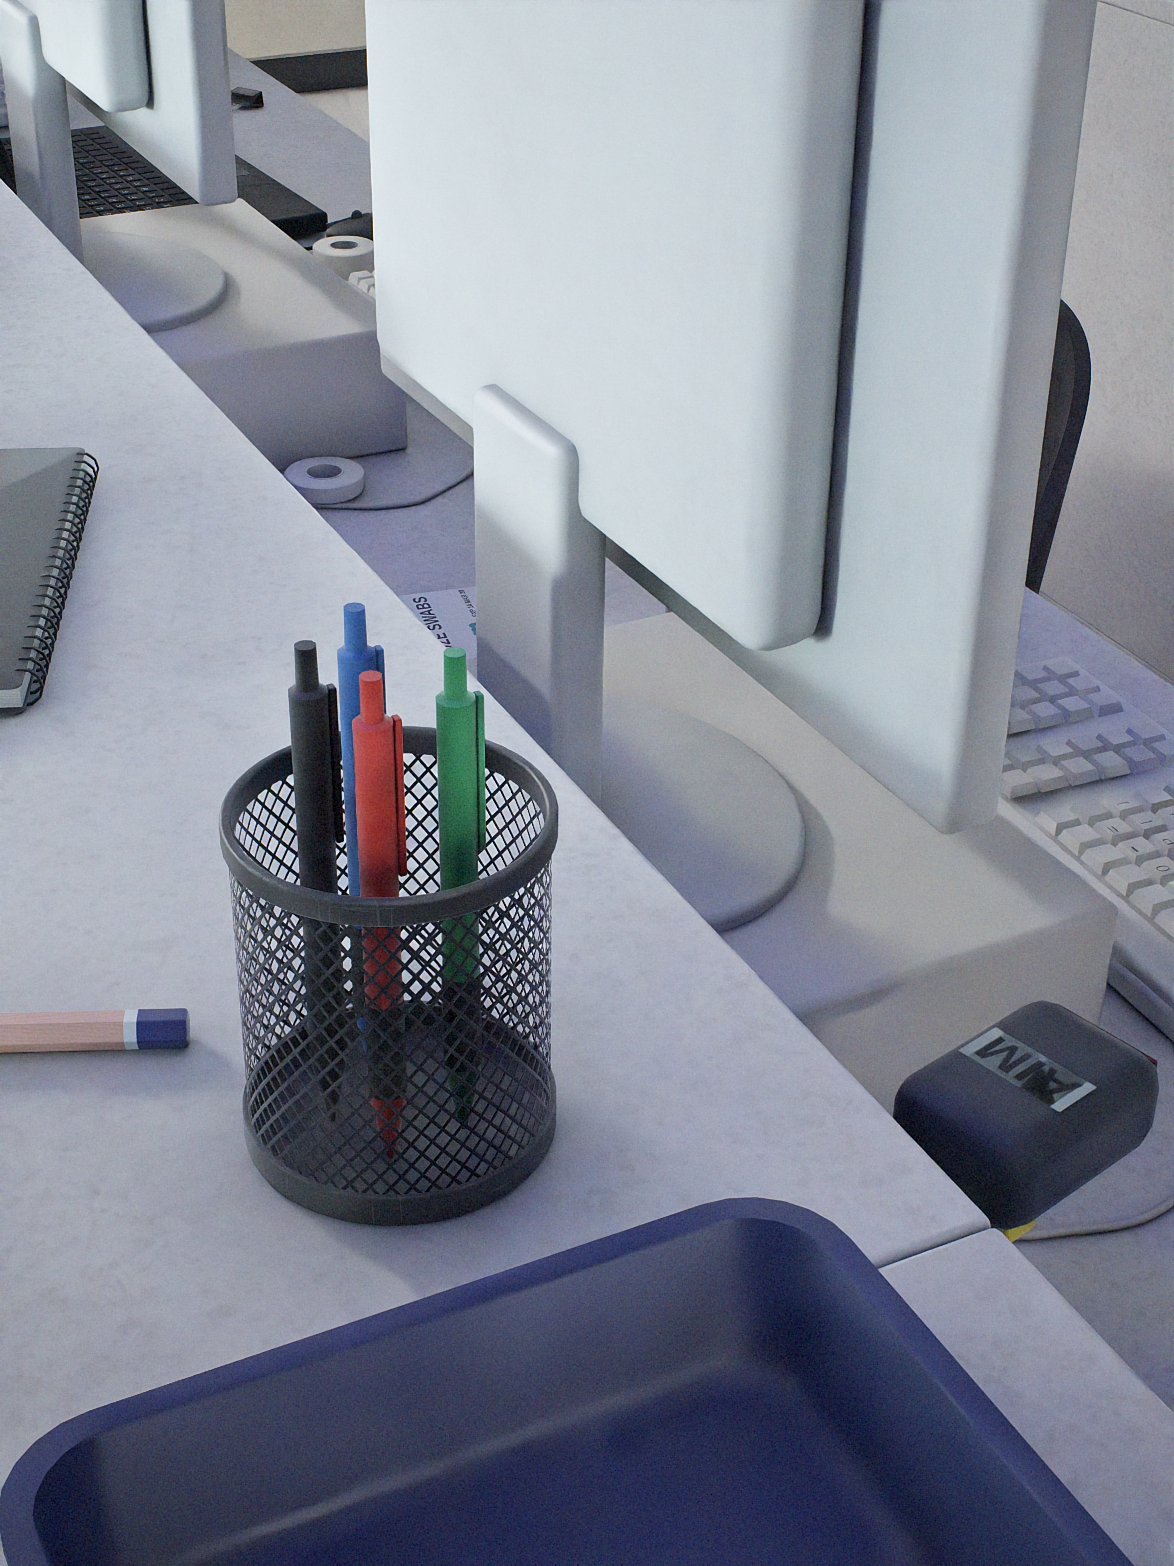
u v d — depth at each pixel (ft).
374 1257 1.838
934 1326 1.781
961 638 2.458
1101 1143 2.537
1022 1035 2.612
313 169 7.263
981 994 3.156
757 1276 1.685
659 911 2.265
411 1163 1.839
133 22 4.567
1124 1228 3.079
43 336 3.623
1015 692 4.190
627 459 2.803
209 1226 1.867
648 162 2.585
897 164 2.358
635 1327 1.663
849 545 2.611
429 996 2.140
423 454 5.314
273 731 2.560
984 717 2.519
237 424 5.102
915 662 2.545
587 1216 1.883
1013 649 2.492
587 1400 1.669
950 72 2.244
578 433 2.908
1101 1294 2.976
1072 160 2.215
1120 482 8.888
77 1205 1.886
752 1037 2.093
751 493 2.562
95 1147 1.949
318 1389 1.551
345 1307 1.790
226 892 2.284
